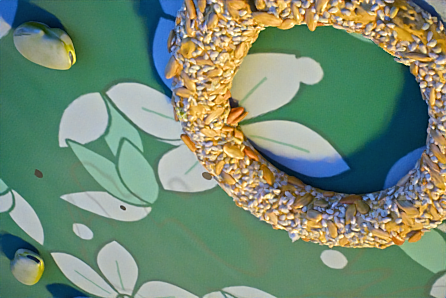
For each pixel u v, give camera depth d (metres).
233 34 0.271
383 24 0.246
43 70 0.342
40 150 0.378
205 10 0.269
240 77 0.300
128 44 0.313
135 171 0.360
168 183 0.357
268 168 0.316
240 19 0.266
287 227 0.319
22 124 0.371
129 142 0.349
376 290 0.347
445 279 0.326
